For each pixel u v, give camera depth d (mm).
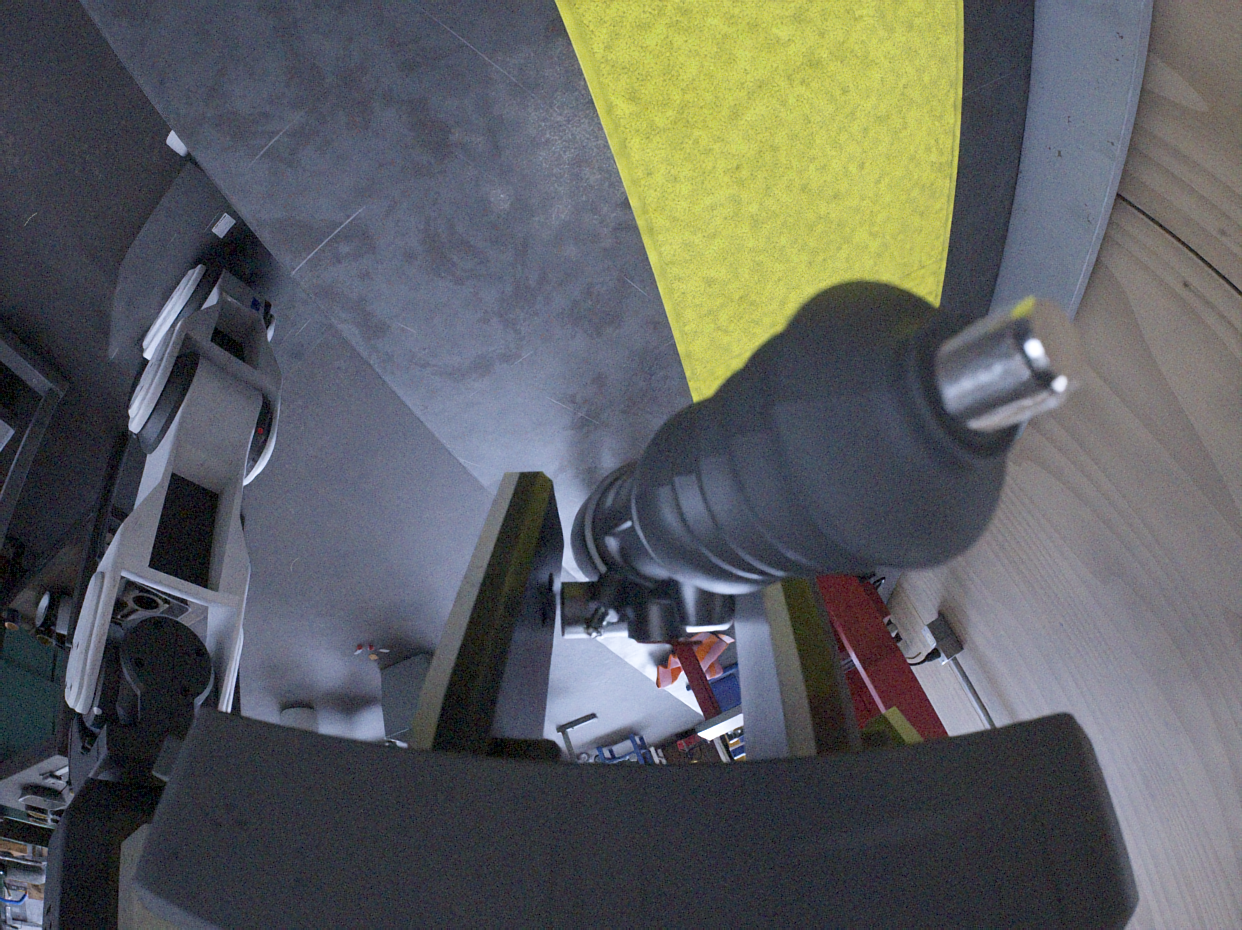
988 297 516
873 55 269
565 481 502
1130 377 393
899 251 414
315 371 1282
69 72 511
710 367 447
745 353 449
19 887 2789
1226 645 325
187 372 524
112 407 1068
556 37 225
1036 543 673
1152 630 452
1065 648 664
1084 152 297
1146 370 368
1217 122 179
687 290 378
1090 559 553
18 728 951
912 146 333
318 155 228
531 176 282
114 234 795
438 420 394
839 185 345
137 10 129
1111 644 543
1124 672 522
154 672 369
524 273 329
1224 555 318
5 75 420
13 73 430
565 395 421
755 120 290
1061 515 592
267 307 842
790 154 316
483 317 343
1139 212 299
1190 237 257
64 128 581
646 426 483
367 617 2226
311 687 2570
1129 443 426
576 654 3350
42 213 664
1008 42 276
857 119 306
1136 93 222
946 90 300
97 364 969
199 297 722
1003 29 266
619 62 242
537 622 85
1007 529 743
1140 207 295
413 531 1901
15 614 995
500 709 62
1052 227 379
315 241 262
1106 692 572
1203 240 245
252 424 596
